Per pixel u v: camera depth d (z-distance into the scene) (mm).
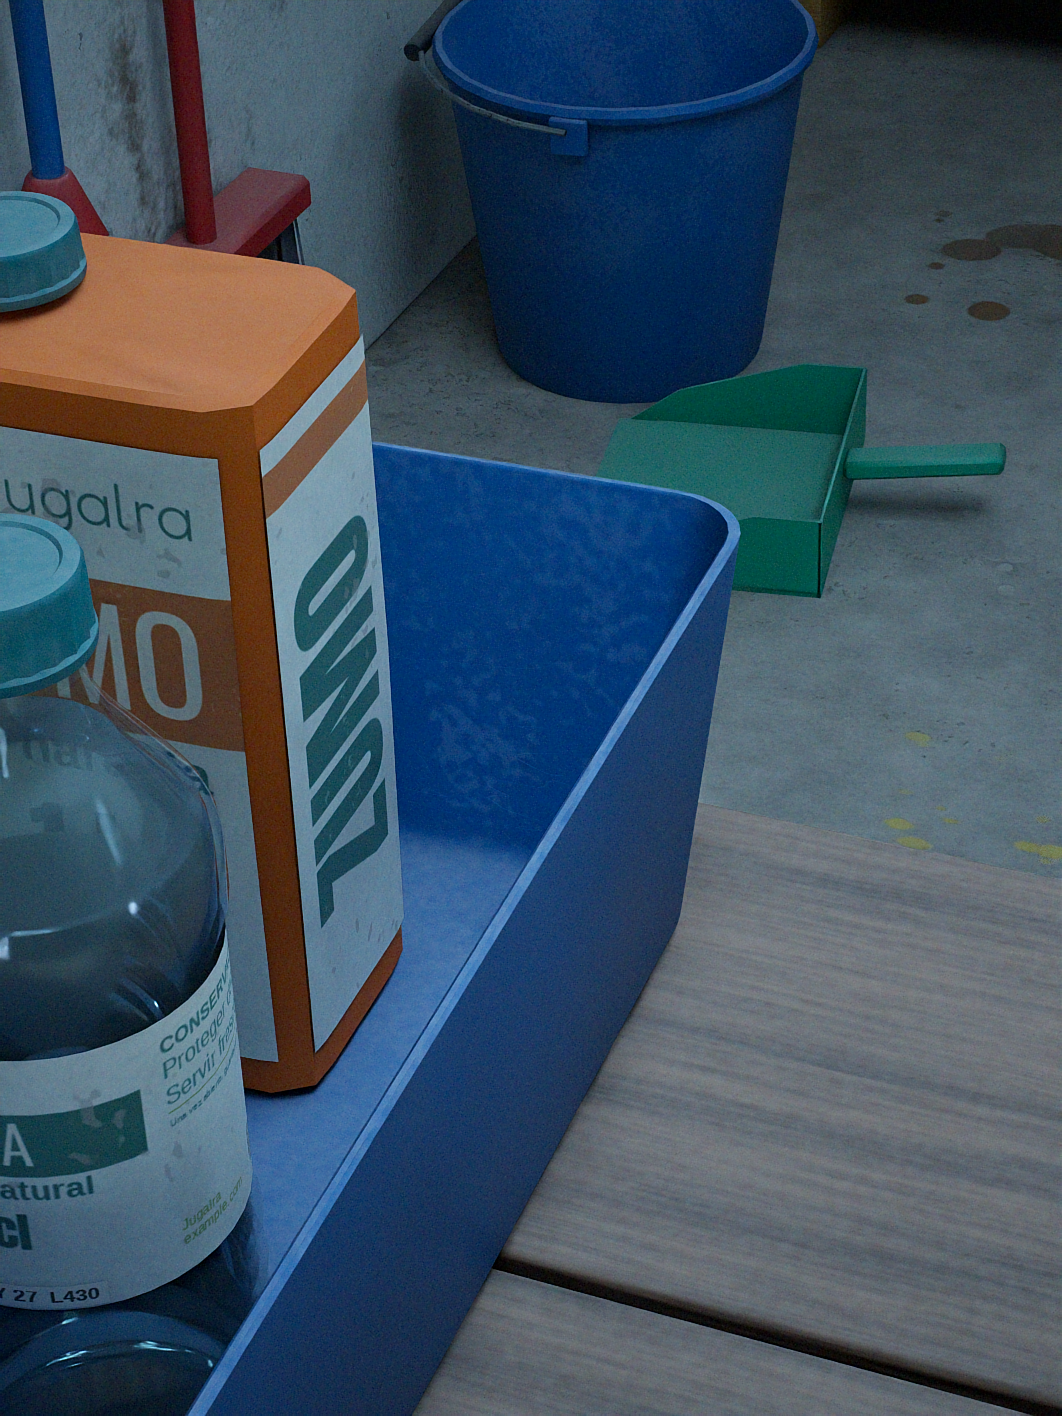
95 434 650
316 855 710
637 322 2598
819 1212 708
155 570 662
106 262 689
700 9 2707
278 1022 726
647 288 2576
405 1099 583
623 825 696
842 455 2447
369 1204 579
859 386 2529
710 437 2594
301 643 680
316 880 712
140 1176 568
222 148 2419
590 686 779
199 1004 562
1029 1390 663
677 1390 666
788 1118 733
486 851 810
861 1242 700
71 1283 576
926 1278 690
